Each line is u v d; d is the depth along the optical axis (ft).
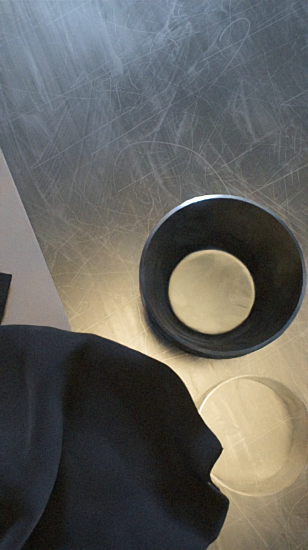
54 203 1.421
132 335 1.354
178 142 1.457
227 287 1.298
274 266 1.209
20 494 1.138
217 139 1.460
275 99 1.484
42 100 1.479
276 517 1.272
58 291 1.375
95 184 1.432
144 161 1.446
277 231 1.150
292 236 1.121
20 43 1.513
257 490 1.194
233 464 1.295
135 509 1.234
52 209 1.418
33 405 1.218
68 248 1.397
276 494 1.282
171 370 1.229
